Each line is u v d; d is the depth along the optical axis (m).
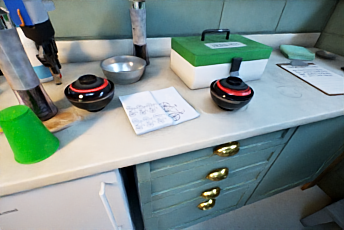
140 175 0.507
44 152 0.361
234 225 1.110
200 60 0.565
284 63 0.895
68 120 0.465
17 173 0.336
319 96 0.643
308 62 0.938
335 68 0.886
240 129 0.473
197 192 0.729
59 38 0.723
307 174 1.106
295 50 0.972
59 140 0.408
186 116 0.491
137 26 0.686
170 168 0.536
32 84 0.409
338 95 0.657
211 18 0.872
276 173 0.904
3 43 0.341
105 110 0.509
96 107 0.460
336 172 1.225
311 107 0.580
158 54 0.876
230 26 0.931
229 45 0.649
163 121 0.451
